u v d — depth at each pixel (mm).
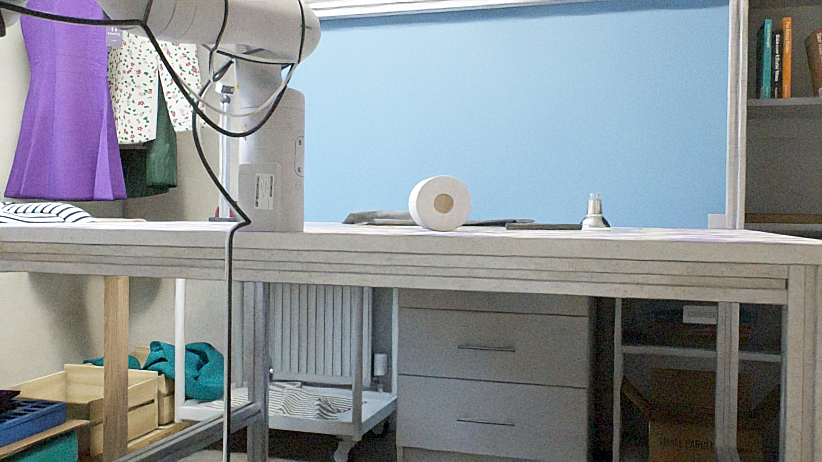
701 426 2217
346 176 2249
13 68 2597
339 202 2256
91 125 2460
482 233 1138
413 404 2364
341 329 2814
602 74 2027
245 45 1107
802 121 2410
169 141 2615
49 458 1913
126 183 2711
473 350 2308
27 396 2532
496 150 2114
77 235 1168
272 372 2909
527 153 2089
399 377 2376
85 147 2448
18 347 2638
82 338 2939
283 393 2730
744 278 906
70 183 2411
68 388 2700
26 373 2674
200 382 2634
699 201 1958
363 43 2228
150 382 2571
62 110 2403
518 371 2270
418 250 1005
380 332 2846
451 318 2327
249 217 1093
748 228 2171
